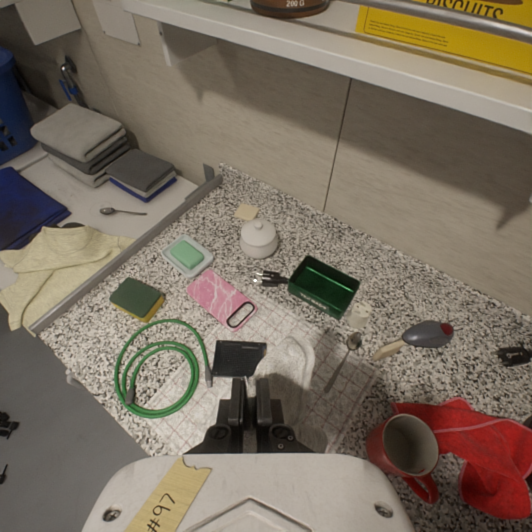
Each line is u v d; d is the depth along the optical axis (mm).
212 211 846
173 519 88
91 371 604
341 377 586
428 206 573
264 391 173
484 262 577
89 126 929
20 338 1626
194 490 97
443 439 511
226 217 832
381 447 442
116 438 1352
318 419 545
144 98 901
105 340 641
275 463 109
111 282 722
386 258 710
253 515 91
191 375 586
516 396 563
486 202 502
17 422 1377
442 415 533
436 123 470
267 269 734
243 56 601
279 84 594
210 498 95
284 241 782
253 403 180
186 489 98
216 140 828
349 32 349
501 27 231
